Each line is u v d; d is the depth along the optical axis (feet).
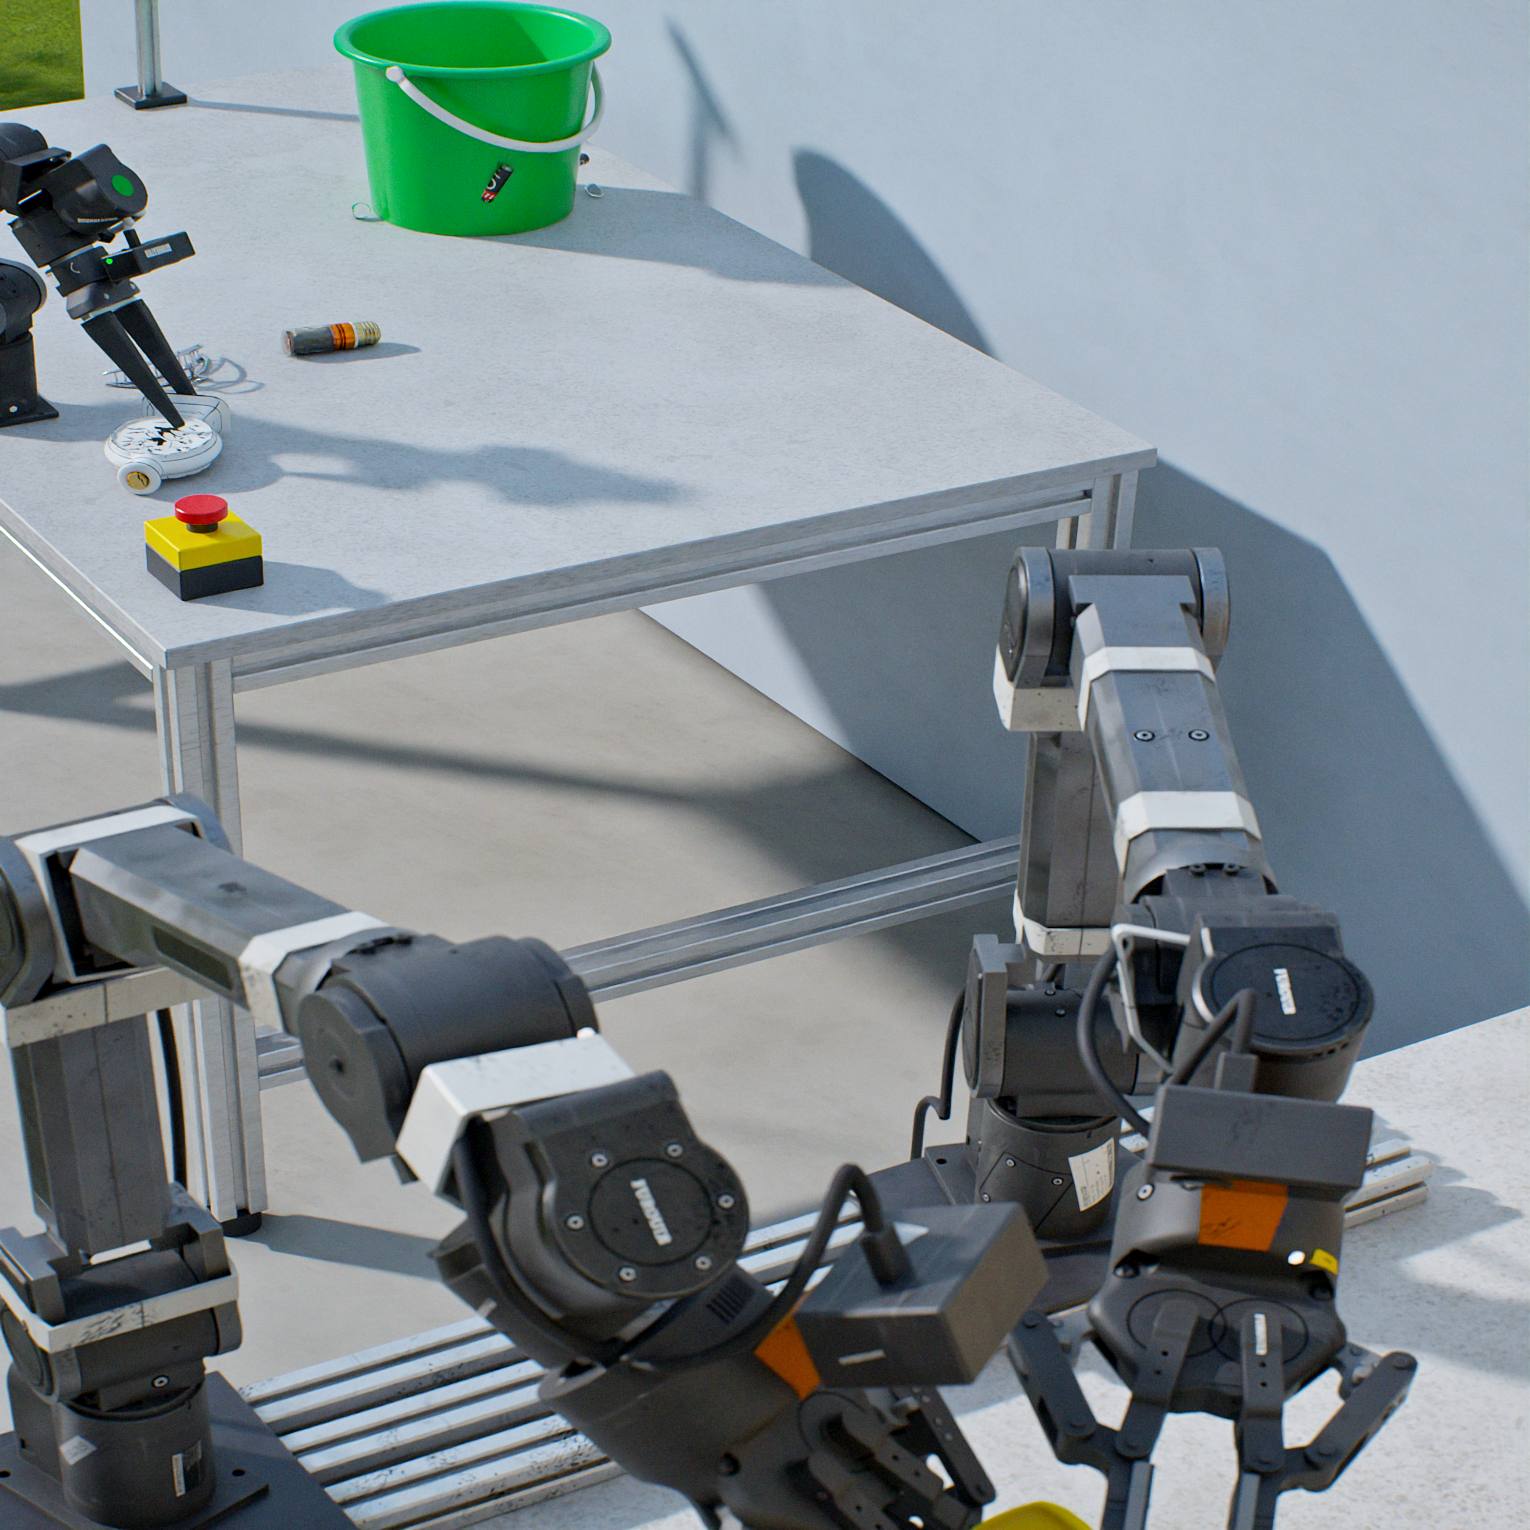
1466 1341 5.685
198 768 9.290
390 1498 5.144
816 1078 11.150
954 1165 5.885
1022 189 11.005
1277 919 4.046
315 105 12.916
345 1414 5.395
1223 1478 5.370
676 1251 3.282
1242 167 10.087
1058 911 5.388
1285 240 10.039
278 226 11.756
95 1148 4.623
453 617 9.425
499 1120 3.311
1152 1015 4.237
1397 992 10.746
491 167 11.530
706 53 12.269
